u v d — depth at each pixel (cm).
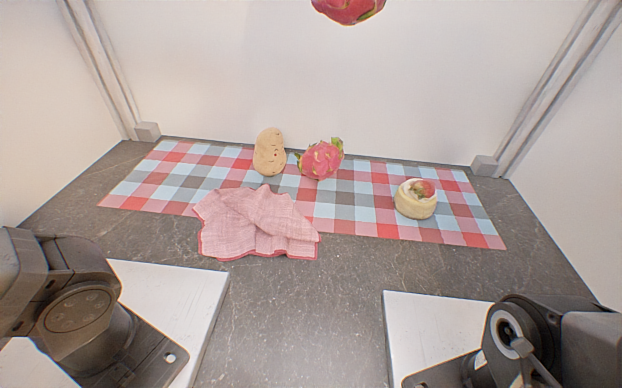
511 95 53.5
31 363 28.6
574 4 43.3
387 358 32.3
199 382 29.8
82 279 21.5
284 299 37.5
